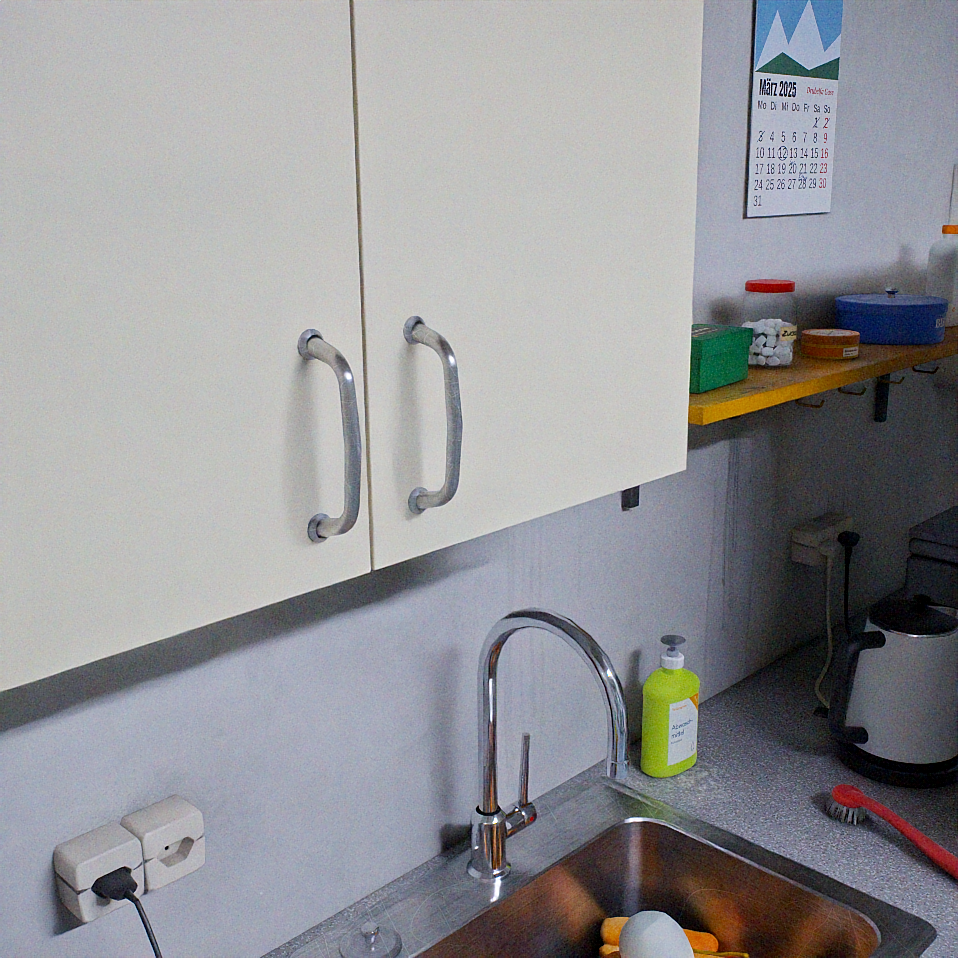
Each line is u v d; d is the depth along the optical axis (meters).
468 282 0.853
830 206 1.823
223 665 1.126
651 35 0.955
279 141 0.713
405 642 1.304
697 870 1.438
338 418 0.786
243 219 0.705
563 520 1.472
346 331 0.778
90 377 0.651
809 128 1.716
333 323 0.769
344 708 1.253
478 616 1.386
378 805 1.319
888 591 2.251
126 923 1.097
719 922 1.424
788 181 1.699
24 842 1.005
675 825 1.459
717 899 1.422
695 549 1.713
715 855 1.416
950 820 1.469
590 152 0.926
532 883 1.353
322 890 1.278
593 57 0.909
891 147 1.935
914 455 2.226
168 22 0.647
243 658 1.142
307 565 0.790
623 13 0.925
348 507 0.755
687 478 1.664
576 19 0.887
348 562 0.816
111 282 0.650
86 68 0.618
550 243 0.911
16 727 0.981
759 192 1.648
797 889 1.338
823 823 1.465
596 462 1.004
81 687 1.018
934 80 2.006
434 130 0.803
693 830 1.448
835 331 1.660
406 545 0.855
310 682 1.211
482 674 1.293
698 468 1.680
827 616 1.939
